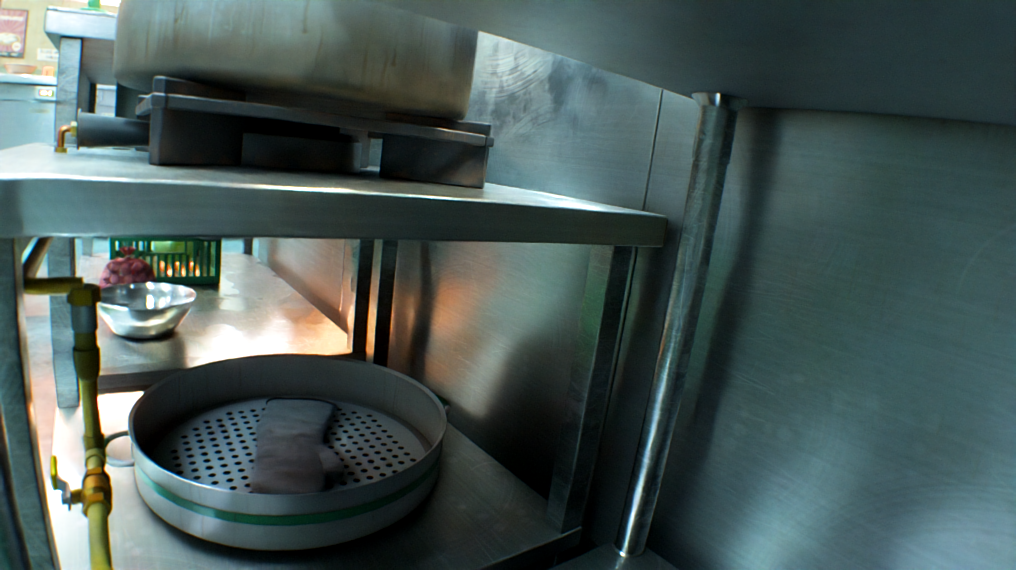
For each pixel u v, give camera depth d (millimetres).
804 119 556
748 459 617
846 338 529
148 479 643
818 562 546
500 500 831
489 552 708
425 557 681
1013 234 407
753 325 613
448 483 859
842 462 531
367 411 1036
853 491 520
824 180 543
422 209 481
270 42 502
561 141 853
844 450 530
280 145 653
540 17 370
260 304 1608
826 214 543
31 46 4644
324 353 1301
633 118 741
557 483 768
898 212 486
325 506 642
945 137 448
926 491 464
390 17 547
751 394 615
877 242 503
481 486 862
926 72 320
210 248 1718
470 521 770
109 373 1010
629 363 758
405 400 1018
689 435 682
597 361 714
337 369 1063
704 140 572
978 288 431
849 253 526
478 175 709
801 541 563
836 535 532
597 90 790
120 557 576
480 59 1016
